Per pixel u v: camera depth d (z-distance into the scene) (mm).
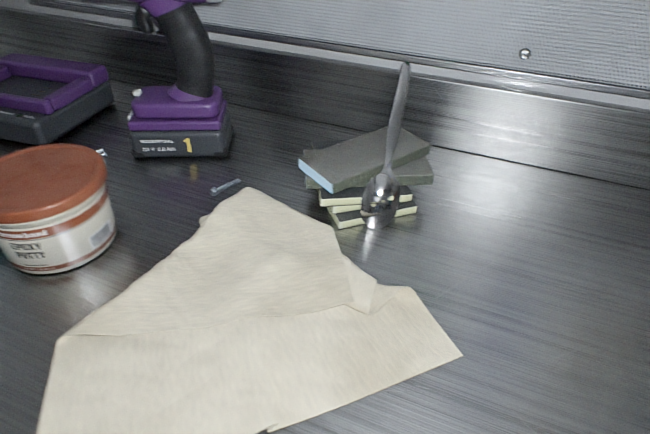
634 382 351
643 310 405
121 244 467
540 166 583
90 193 413
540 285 427
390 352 368
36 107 599
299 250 450
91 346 371
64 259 427
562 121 542
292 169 577
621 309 406
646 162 531
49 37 793
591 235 483
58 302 408
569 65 504
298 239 466
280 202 502
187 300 407
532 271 441
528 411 332
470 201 527
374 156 495
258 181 556
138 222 494
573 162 564
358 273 422
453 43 538
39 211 384
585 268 445
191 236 477
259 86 681
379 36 567
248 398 333
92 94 665
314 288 411
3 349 370
